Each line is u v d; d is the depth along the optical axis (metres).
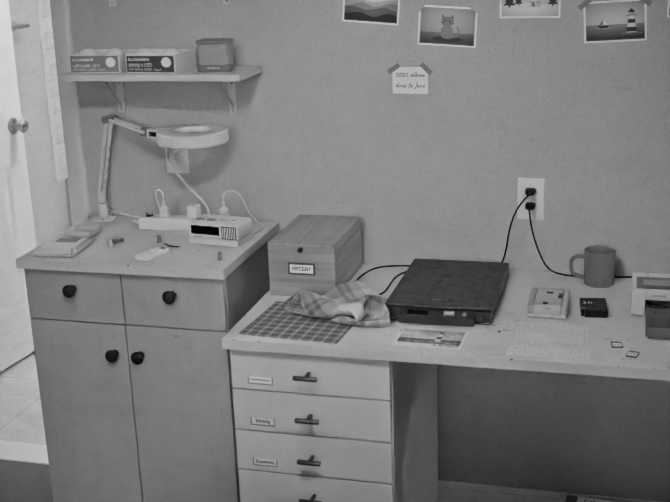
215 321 2.722
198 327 2.740
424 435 2.907
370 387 2.470
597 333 2.465
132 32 3.022
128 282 2.756
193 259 2.748
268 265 3.015
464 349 2.402
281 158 3.013
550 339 2.438
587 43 2.708
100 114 3.121
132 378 2.837
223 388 2.772
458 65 2.809
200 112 3.037
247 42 2.942
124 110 3.093
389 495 2.539
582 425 3.005
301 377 2.469
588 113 2.757
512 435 3.070
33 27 5.008
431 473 3.044
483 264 2.843
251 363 2.534
